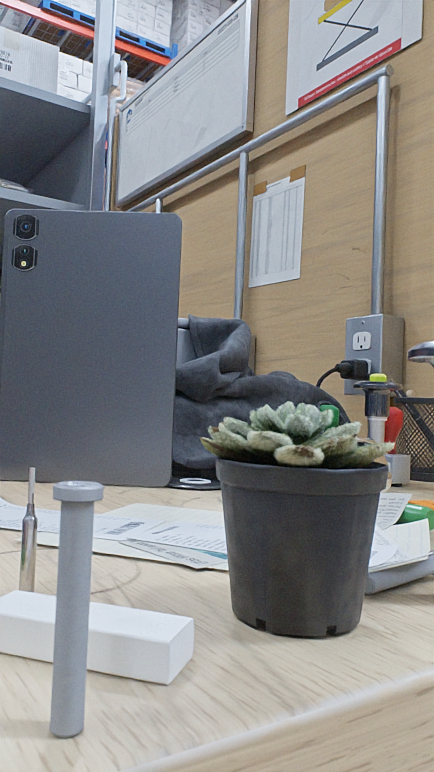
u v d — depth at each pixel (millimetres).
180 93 1451
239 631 214
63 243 574
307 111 1043
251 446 216
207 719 153
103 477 564
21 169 2380
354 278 972
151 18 9775
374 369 863
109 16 1875
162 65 9979
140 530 363
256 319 1183
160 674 170
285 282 1116
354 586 212
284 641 206
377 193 902
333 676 181
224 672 180
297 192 1099
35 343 571
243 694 167
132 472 563
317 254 1048
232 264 1262
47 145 2144
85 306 571
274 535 207
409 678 183
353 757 168
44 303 572
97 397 567
